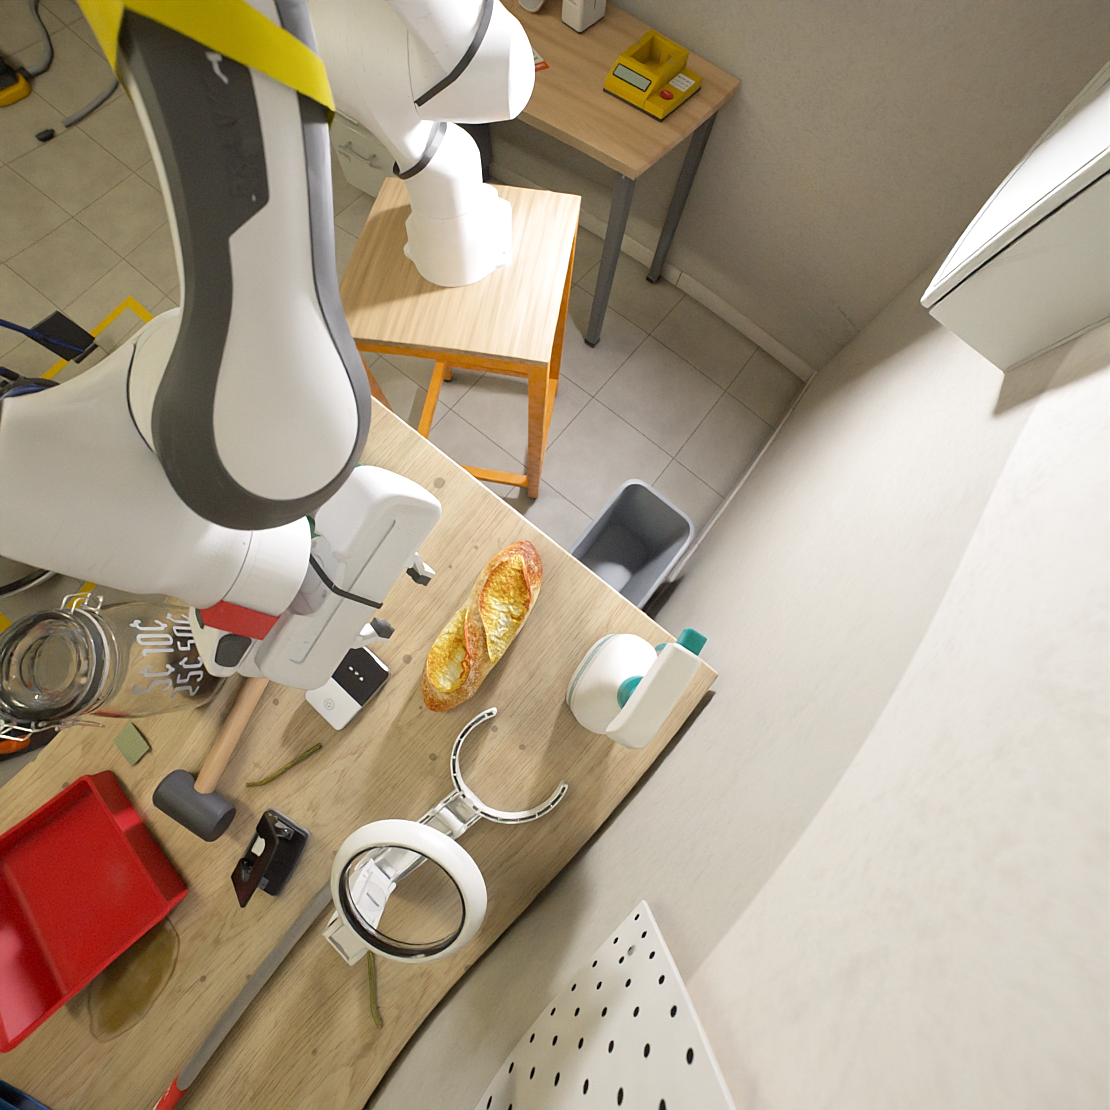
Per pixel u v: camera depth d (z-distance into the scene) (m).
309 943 0.516
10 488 0.179
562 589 0.611
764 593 0.692
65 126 1.833
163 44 0.132
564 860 0.548
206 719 0.566
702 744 0.524
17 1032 0.472
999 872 0.174
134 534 0.220
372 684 0.569
